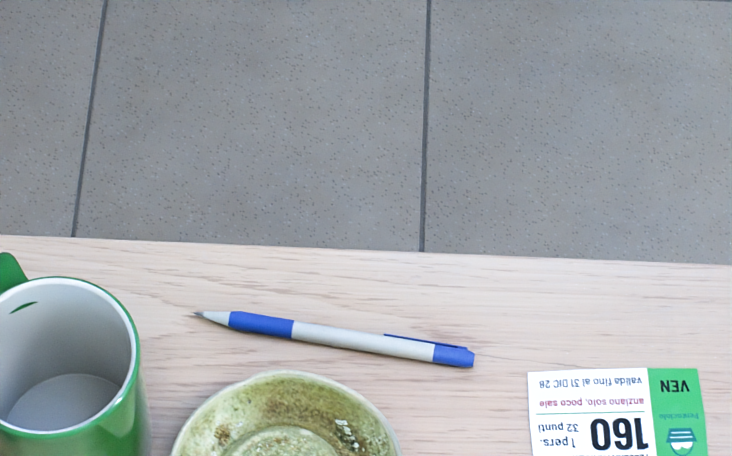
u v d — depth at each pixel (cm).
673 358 97.0
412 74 197.8
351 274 99.1
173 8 201.4
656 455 94.3
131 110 195.0
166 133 193.7
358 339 96.3
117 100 195.6
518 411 95.4
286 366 96.4
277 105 195.6
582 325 97.9
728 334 97.8
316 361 96.6
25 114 194.5
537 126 194.9
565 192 191.0
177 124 194.2
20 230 187.8
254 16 201.1
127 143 193.0
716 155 193.5
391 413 95.3
